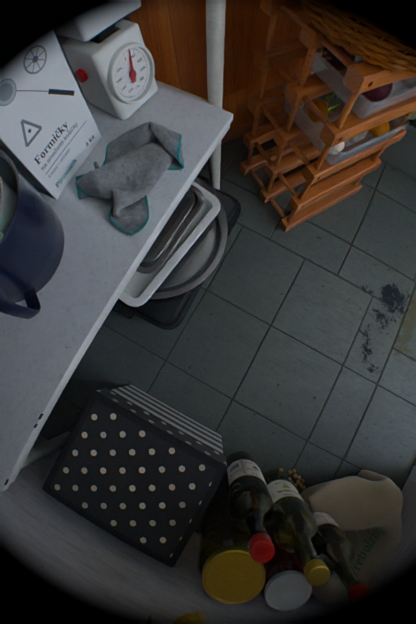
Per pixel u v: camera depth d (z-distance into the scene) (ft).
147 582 1.235
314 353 2.177
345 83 1.057
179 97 1.449
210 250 1.890
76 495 1.360
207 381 2.124
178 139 1.310
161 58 1.609
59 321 1.209
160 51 1.565
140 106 1.434
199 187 1.898
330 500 1.681
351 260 2.327
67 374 1.192
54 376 1.164
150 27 1.401
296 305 2.246
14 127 0.914
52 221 1.141
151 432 1.432
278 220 2.382
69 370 1.193
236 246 2.330
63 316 1.214
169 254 1.769
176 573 1.407
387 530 1.643
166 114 1.424
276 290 2.266
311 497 1.675
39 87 0.914
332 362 2.167
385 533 1.666
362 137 2.354
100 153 1.372
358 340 2.204
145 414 1.545
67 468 1.385
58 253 1.204
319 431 2.068
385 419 2.090
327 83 1.368
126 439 1.423
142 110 1.428
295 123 1.690
